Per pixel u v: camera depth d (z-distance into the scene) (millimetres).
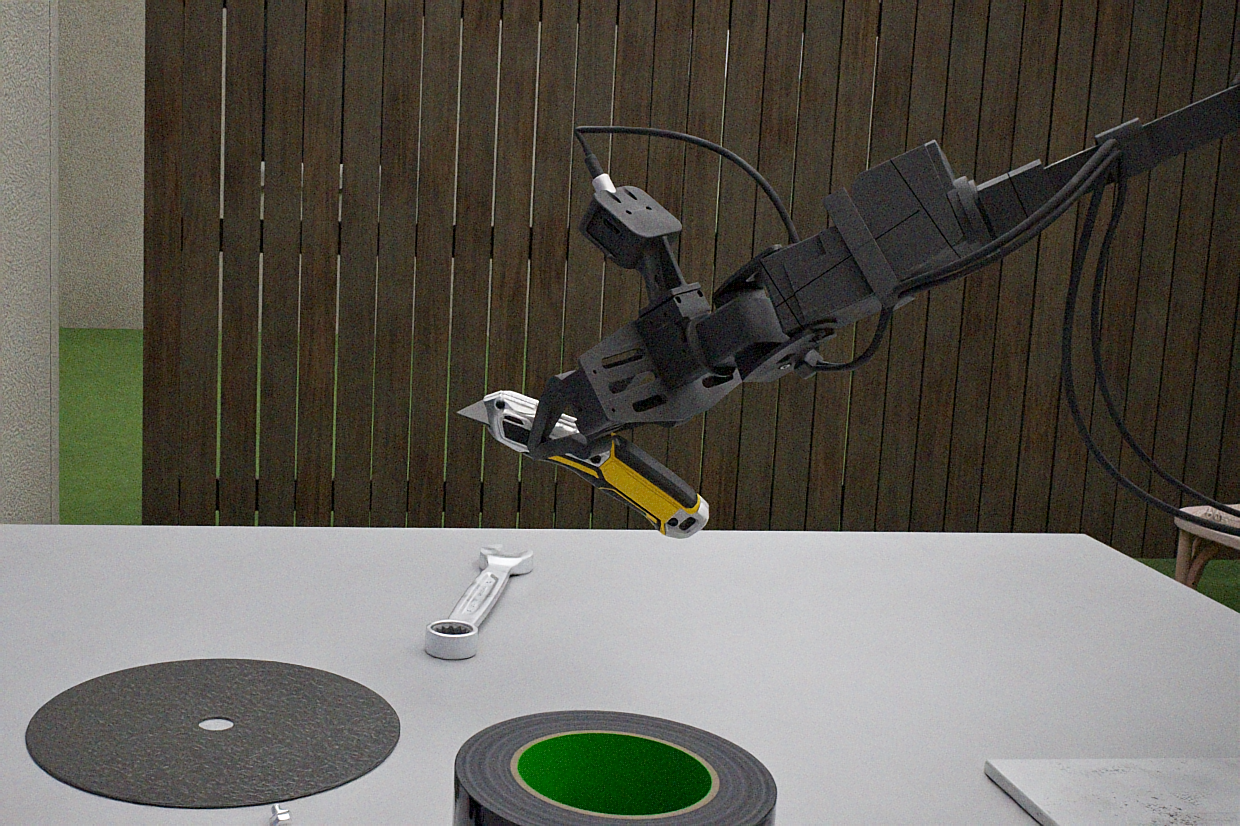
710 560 1335
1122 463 4376
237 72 3944
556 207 4088
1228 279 4323
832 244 808
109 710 944
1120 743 953
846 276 801
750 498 4273
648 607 1195
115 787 836
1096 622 1197
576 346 4152
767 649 1106
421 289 4084
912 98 4146
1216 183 4281
